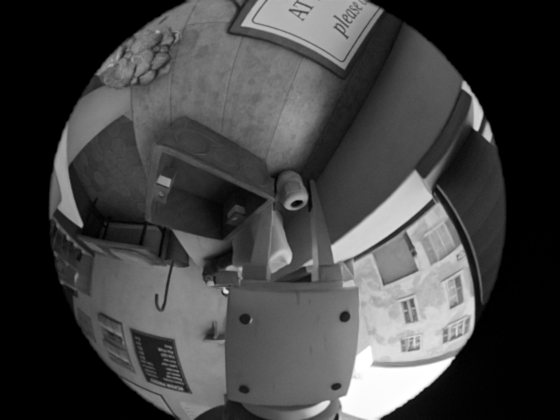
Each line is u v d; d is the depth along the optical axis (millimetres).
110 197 613
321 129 103
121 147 414
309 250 164
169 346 474
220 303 886
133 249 545
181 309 734
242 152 98
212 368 498
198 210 125
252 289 64
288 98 78
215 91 63
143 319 511
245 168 89
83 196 343
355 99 79
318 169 142
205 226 122
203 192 131
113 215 767
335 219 125
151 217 81
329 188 133
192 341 602
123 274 625
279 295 62
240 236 149
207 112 74
